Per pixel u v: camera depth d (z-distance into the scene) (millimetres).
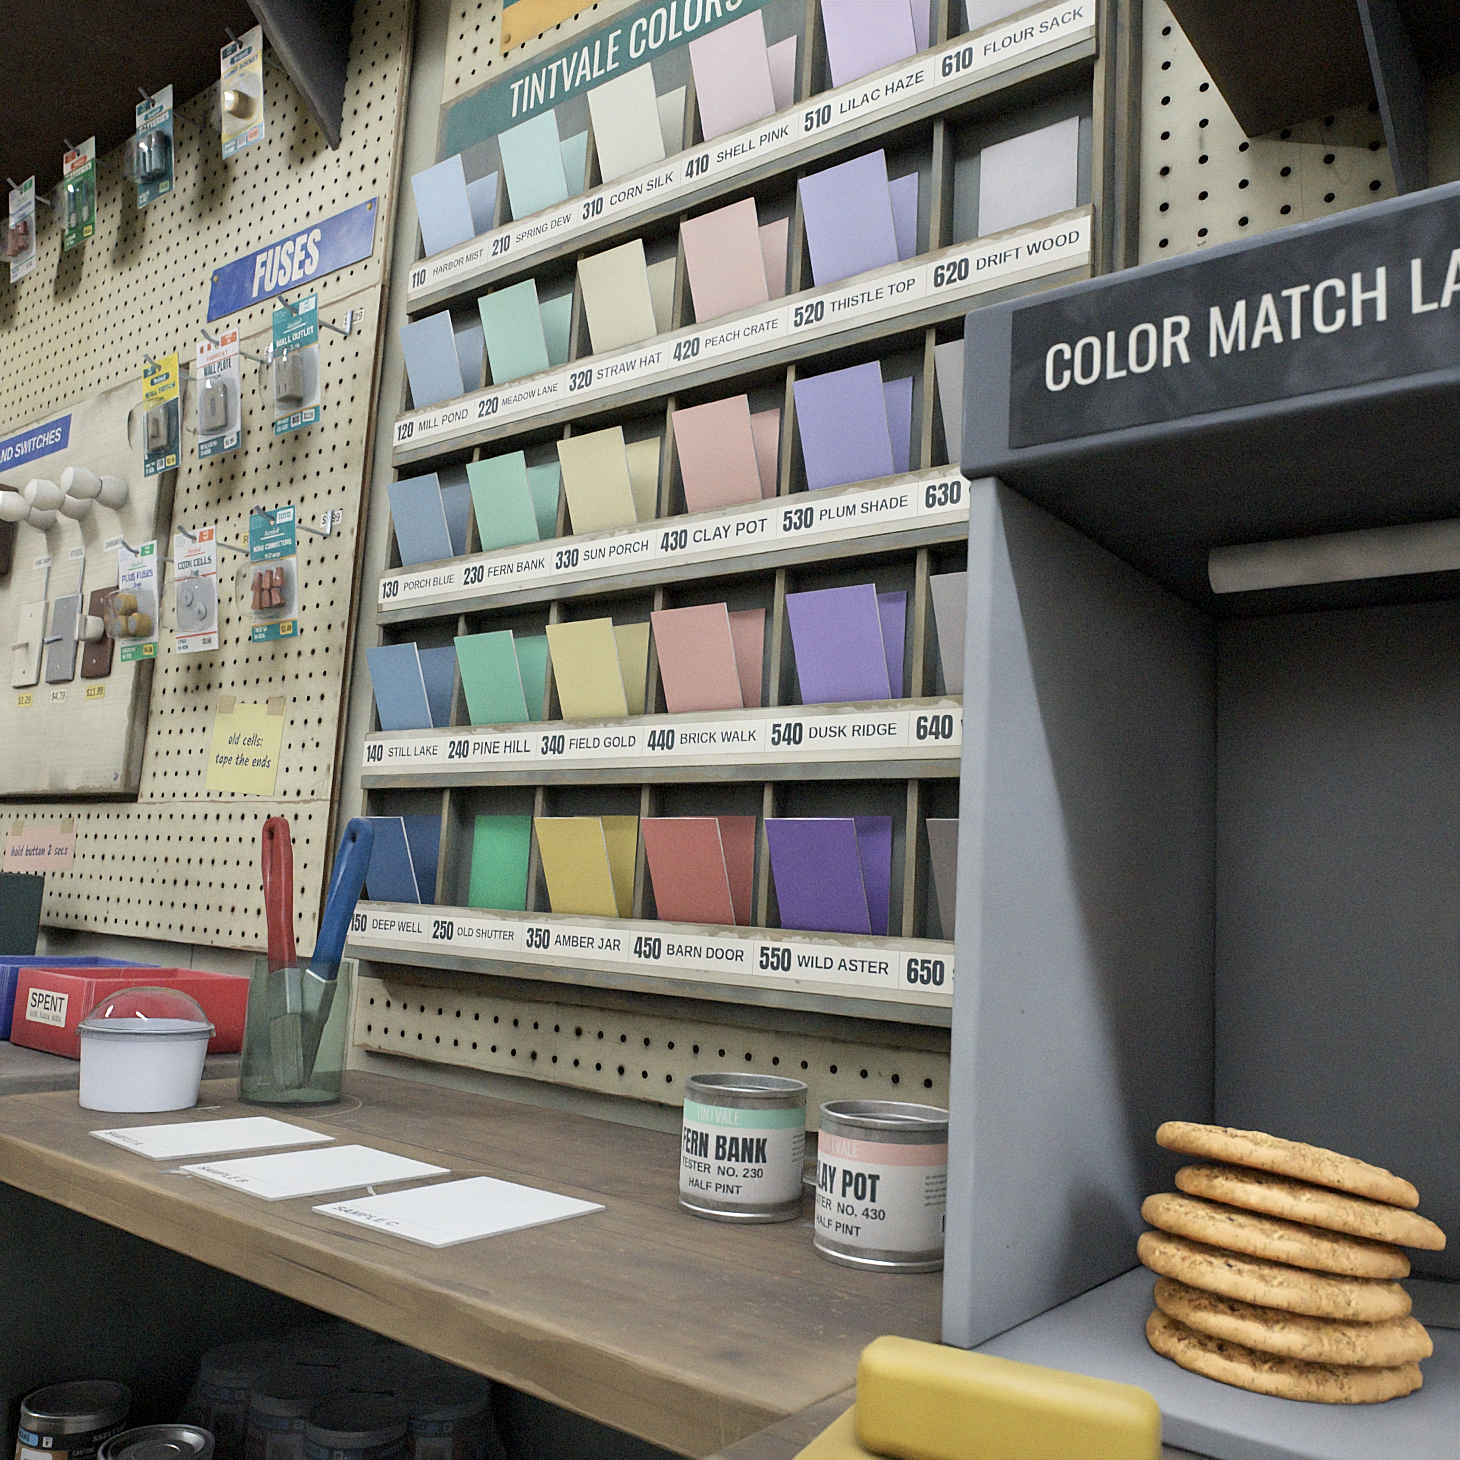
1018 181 888
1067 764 583
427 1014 1188
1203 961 719
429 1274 590
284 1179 753
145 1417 1037
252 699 1439
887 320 911
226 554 1517
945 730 835
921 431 910
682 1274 613
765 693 963
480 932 1082
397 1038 1210
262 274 1552
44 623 1748
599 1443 972
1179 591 702
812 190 946
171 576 1591
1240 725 742
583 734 1040
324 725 1346
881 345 925
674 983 946
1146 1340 517
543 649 1119
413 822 1196
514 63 1310
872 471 904
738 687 947
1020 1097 533
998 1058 519
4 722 1787
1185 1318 486
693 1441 477
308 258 1492
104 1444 864
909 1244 639
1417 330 437
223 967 1428
